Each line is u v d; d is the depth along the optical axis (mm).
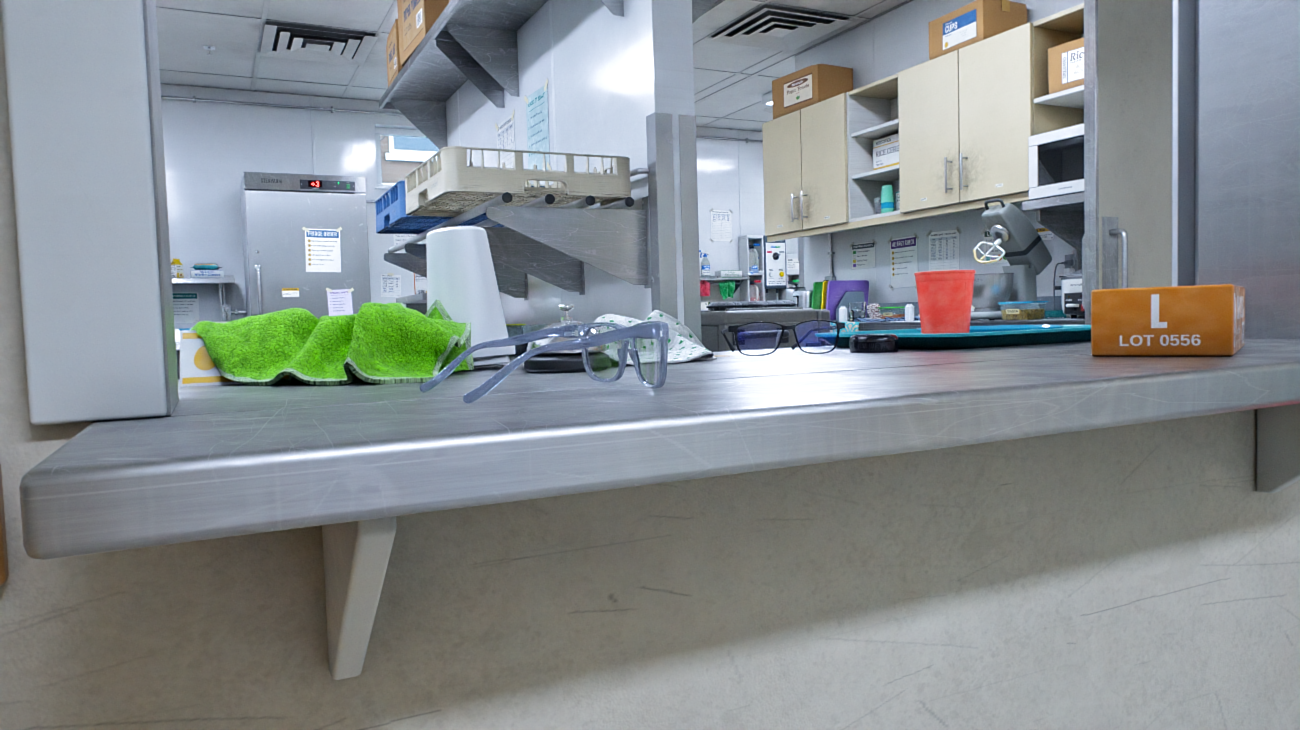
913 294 4858
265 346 776
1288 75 1026
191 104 5986
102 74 477
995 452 809
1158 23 2943
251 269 5494
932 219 4702
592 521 631
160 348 494
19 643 481
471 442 386
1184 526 939
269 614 537
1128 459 894
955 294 1062
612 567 639
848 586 738
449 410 489
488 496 390
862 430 483
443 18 2990
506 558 603
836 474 728
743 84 6390
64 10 468
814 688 725
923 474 771
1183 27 1153
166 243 566
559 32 2844
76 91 472
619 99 2463
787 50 5515
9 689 479
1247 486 988
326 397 608
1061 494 851
